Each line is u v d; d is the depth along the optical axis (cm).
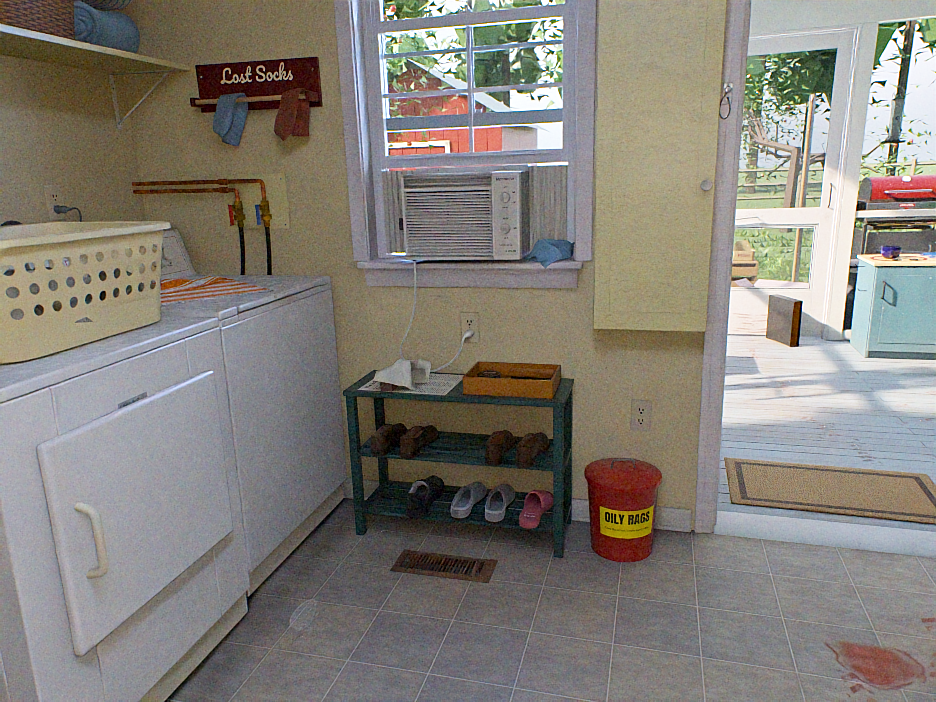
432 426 261.5
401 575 230.0
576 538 249.2
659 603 211.2
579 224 234.9
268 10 246.2
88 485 142.8
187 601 178.9
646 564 231.8
